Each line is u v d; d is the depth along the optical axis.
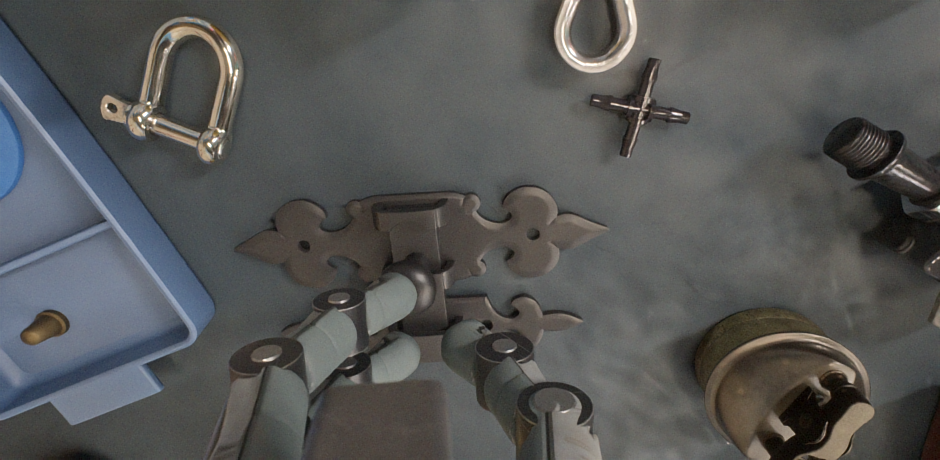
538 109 0.207
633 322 0.237
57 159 0.224
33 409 0.276
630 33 0.186
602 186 0.216
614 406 0.253
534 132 0.210
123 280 0.243
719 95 0.201
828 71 0.196
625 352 0.243
